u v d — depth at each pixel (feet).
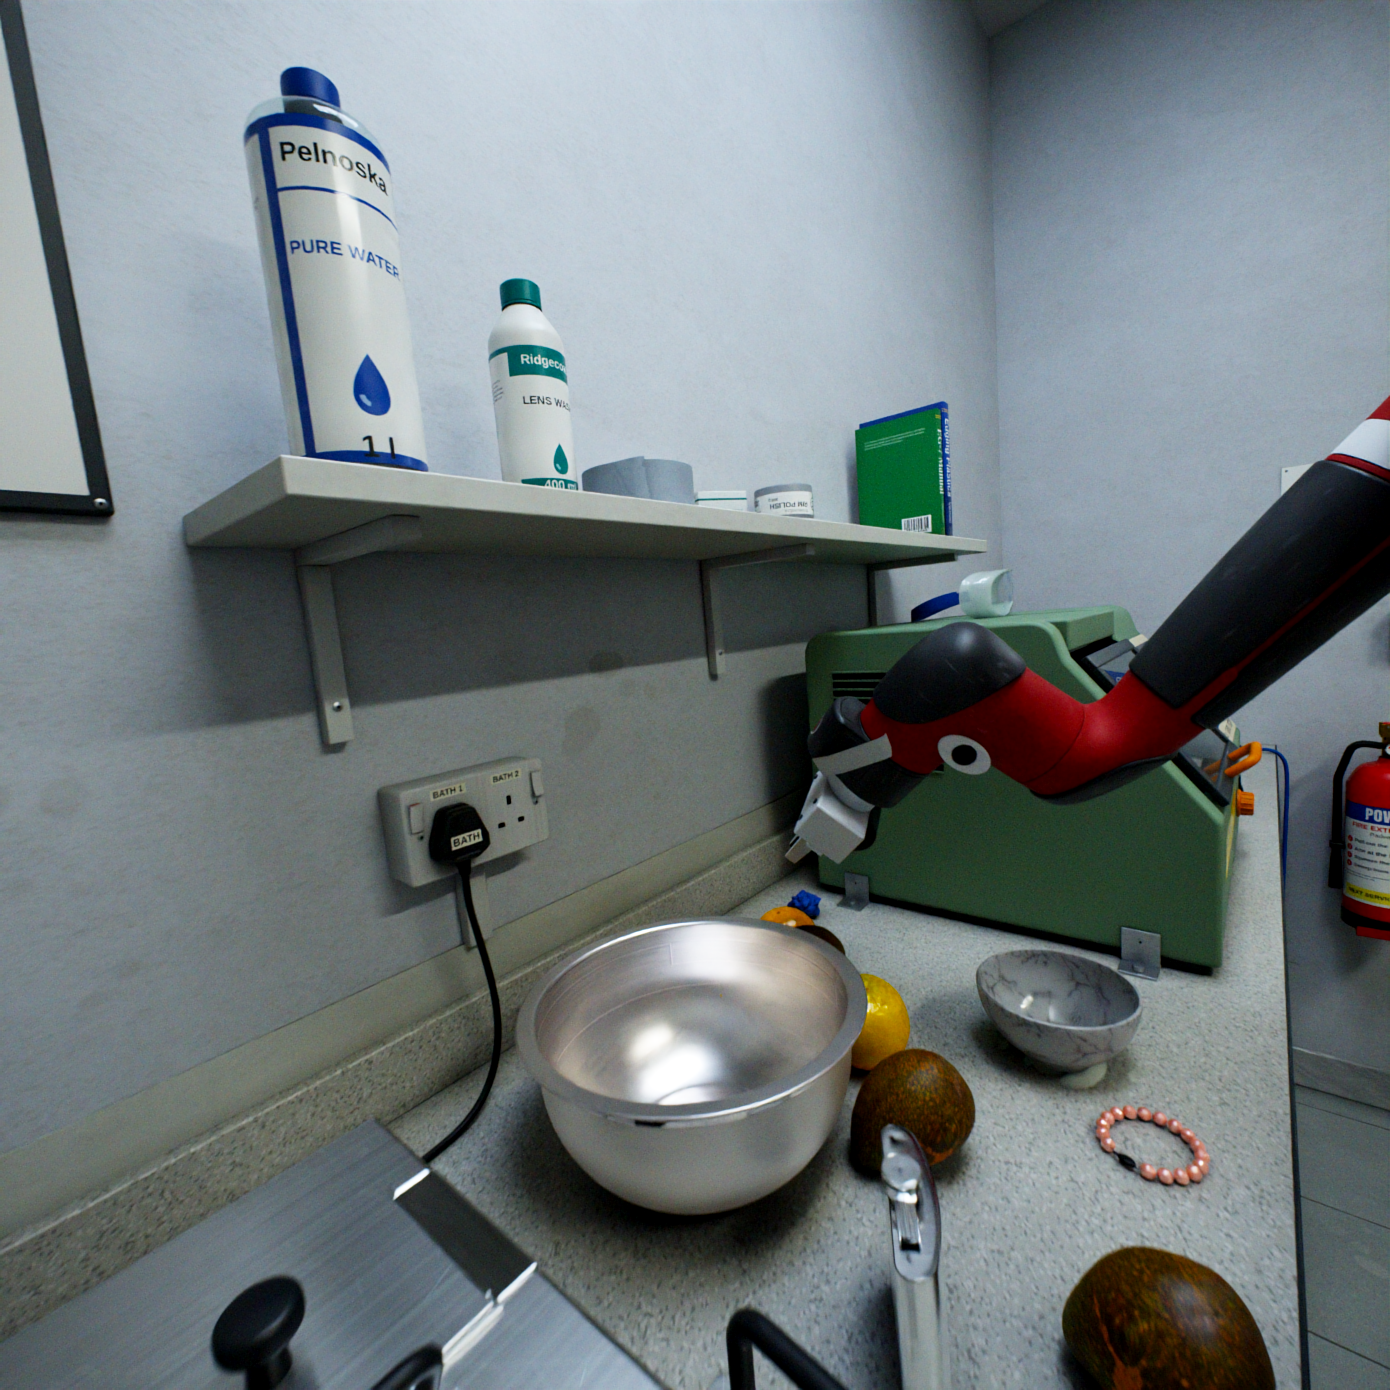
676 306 2.883
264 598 1.716
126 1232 1.475
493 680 2.228
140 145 1.515
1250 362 5.135
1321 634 1.503
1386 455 1.381
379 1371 0.750
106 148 1.471
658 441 2.811
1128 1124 1.698
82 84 1.440
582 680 2.519
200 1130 1.617
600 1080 1.893
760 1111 1.358
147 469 1.533
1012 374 6.190
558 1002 1.846
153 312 1.537
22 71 1.345
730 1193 1.382
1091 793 1.800
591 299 2.523
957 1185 1.562
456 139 2.098
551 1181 1.670
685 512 1.966
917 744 1.858
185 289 1.581
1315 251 4.827
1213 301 5.221
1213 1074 1.846
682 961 2.123
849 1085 1.920
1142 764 1.716
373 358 1.398
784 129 3.495
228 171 1.643
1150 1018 2.106
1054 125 5.709
